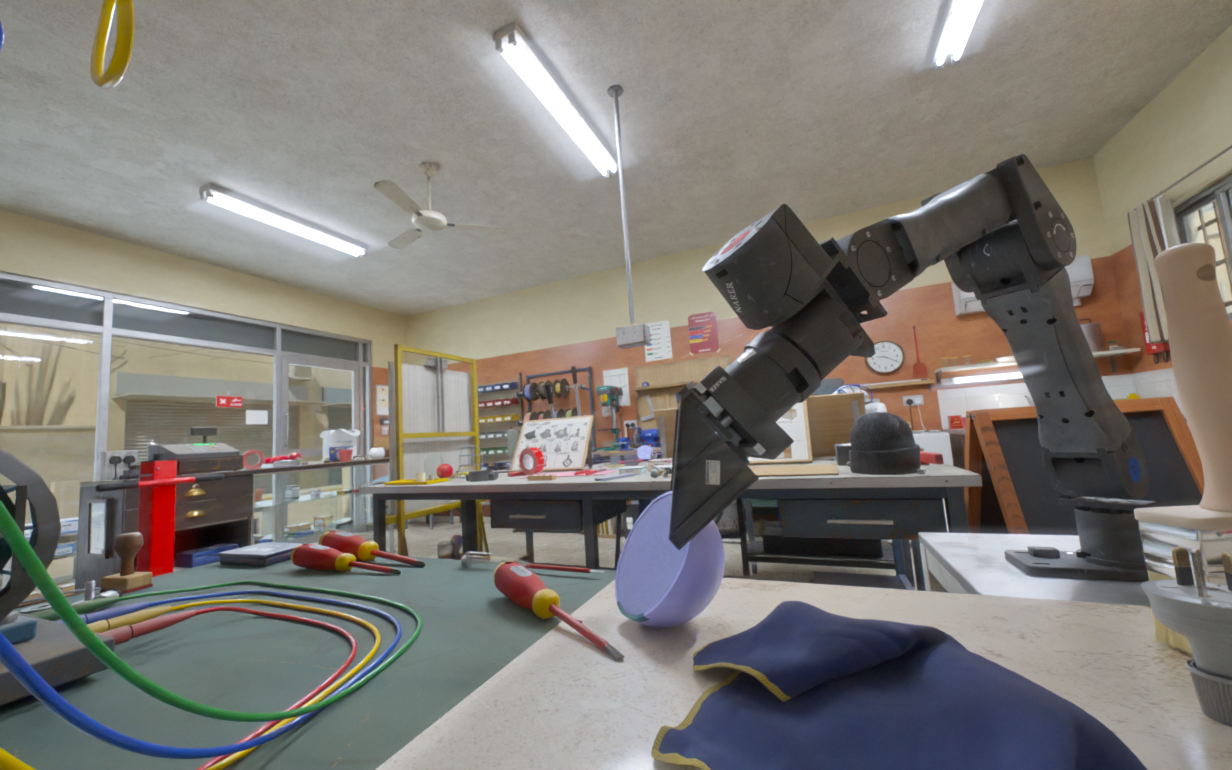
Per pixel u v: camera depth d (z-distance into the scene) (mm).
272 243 4060
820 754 192
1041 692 183
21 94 2295
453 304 6140
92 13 1912
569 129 2700
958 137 3164
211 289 4397
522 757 205
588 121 2746
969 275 496
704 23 2148
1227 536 240
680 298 4834
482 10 2011
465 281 5311
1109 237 3434
